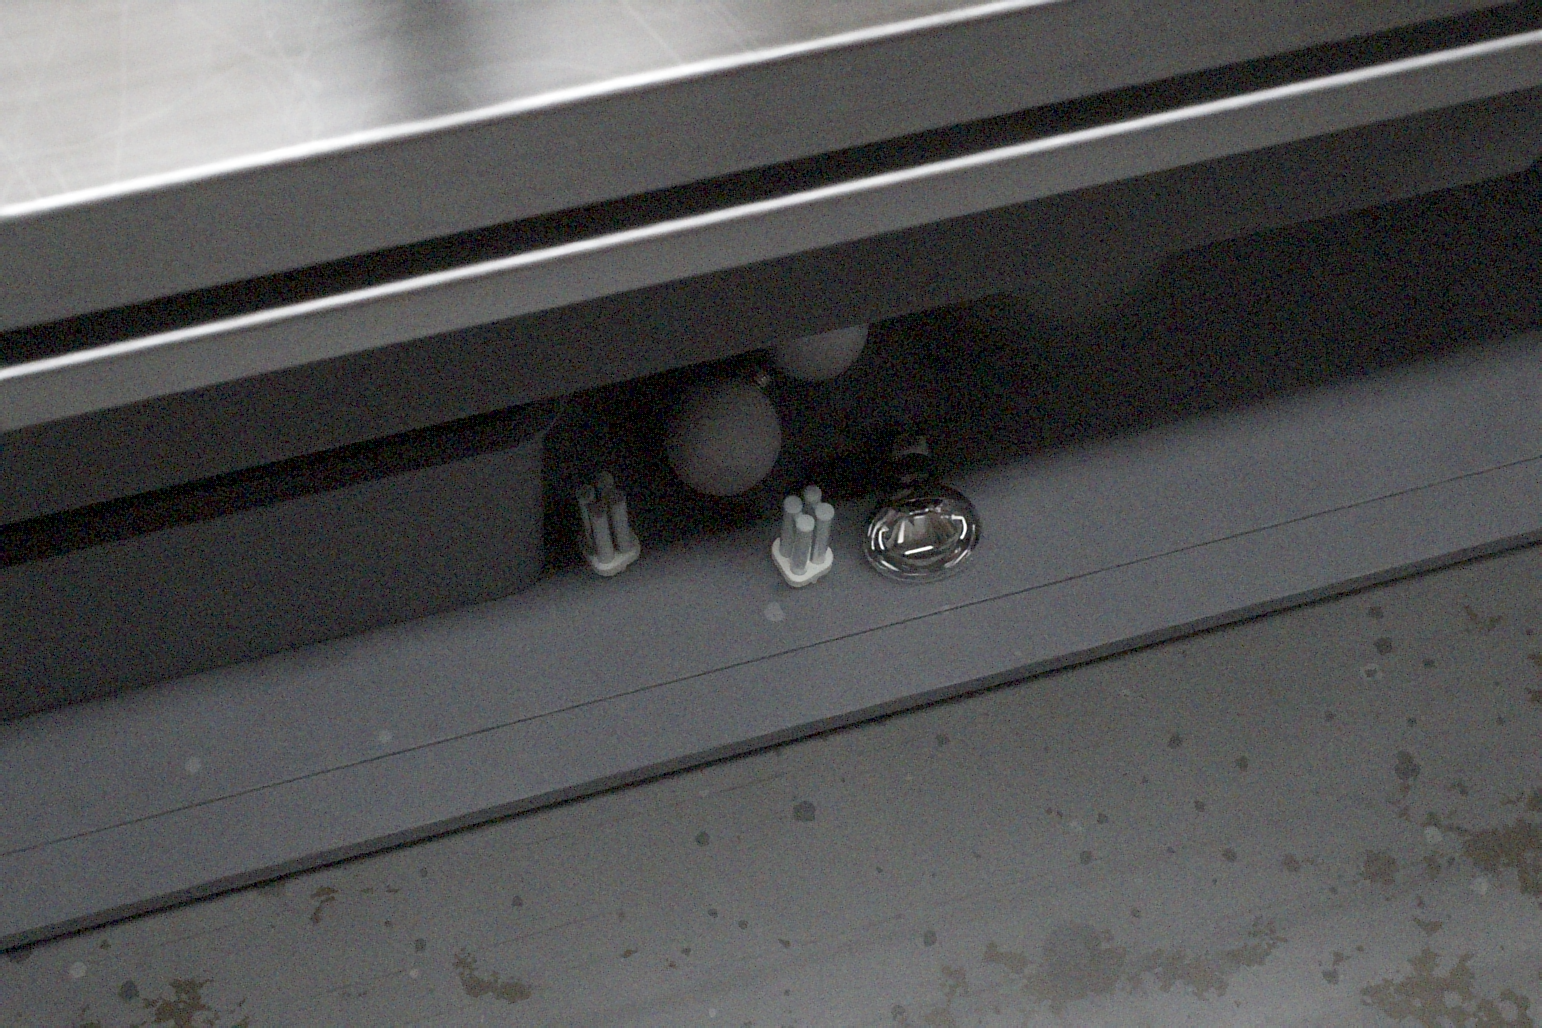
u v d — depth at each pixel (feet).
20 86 1.052
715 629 3.399
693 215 1.275
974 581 3.458
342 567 2.920
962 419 3.605
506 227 1.265
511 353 1.551
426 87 1.061
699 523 3.490
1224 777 3.913
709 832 3.824
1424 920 3.796
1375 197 1.762
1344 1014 3.709
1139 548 3.499
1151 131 1.330
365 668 3.343
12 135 1.037
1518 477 3.593
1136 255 1.731
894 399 3.619
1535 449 3.621
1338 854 3.850
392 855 3.780
